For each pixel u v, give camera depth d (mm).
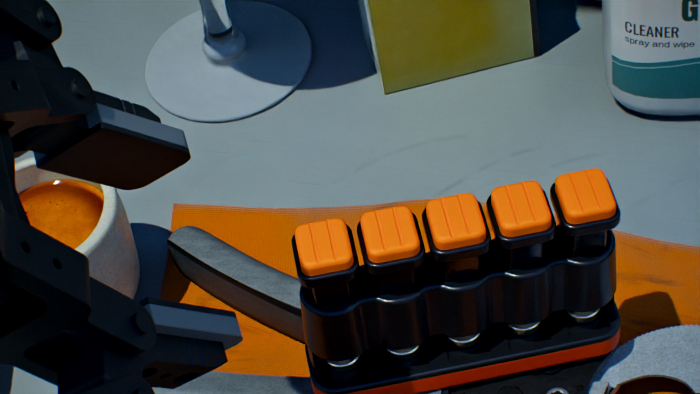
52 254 307
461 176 617
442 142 631
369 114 647
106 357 324
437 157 626
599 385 518
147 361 336
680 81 599
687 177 600
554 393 511
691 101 608
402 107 647
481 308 494
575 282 493
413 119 642
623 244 580
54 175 582
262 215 616
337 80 664
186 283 598
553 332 514
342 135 641
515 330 515
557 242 494
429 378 510
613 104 632
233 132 652
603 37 621
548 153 619
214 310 361
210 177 636
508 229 470
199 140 651
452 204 478
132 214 628
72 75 352
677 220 586
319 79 666
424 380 510
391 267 471
